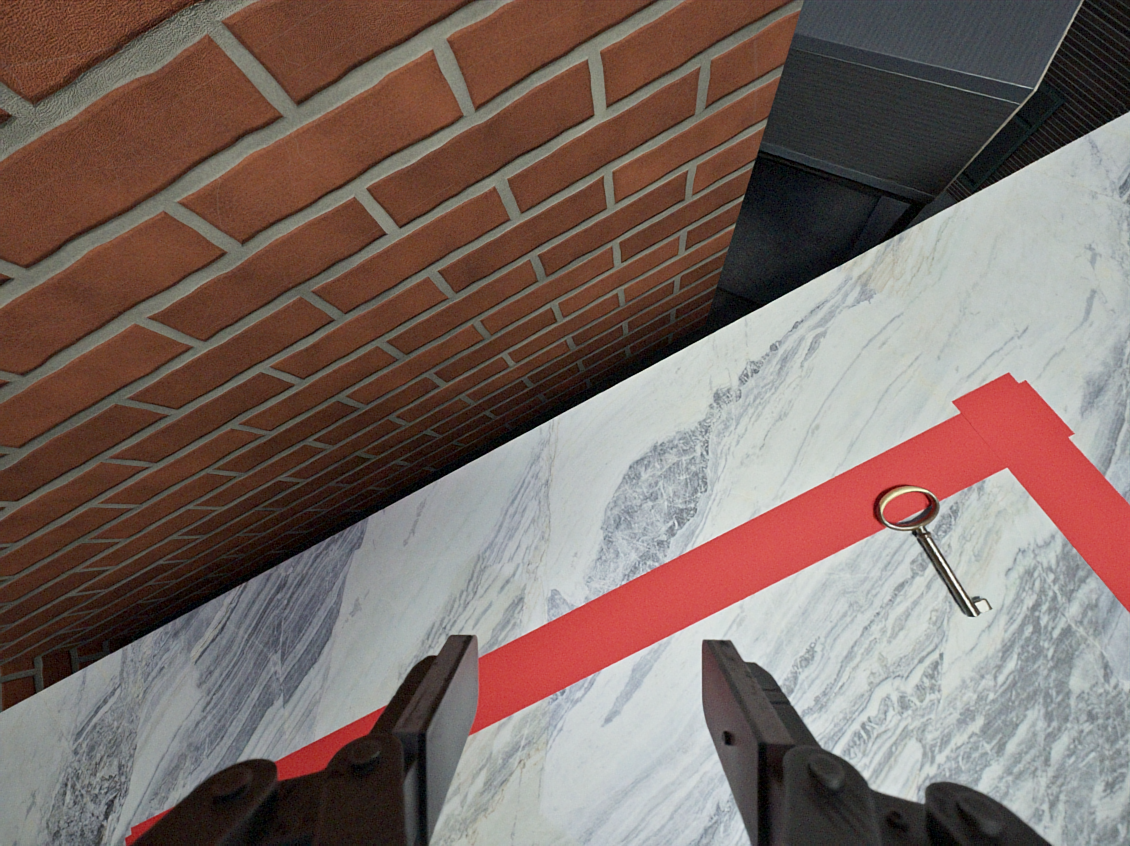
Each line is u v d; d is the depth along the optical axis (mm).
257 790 66
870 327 293
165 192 293
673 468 294
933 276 293
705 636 267
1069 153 296
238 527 833
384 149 335
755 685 92
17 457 435
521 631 287
